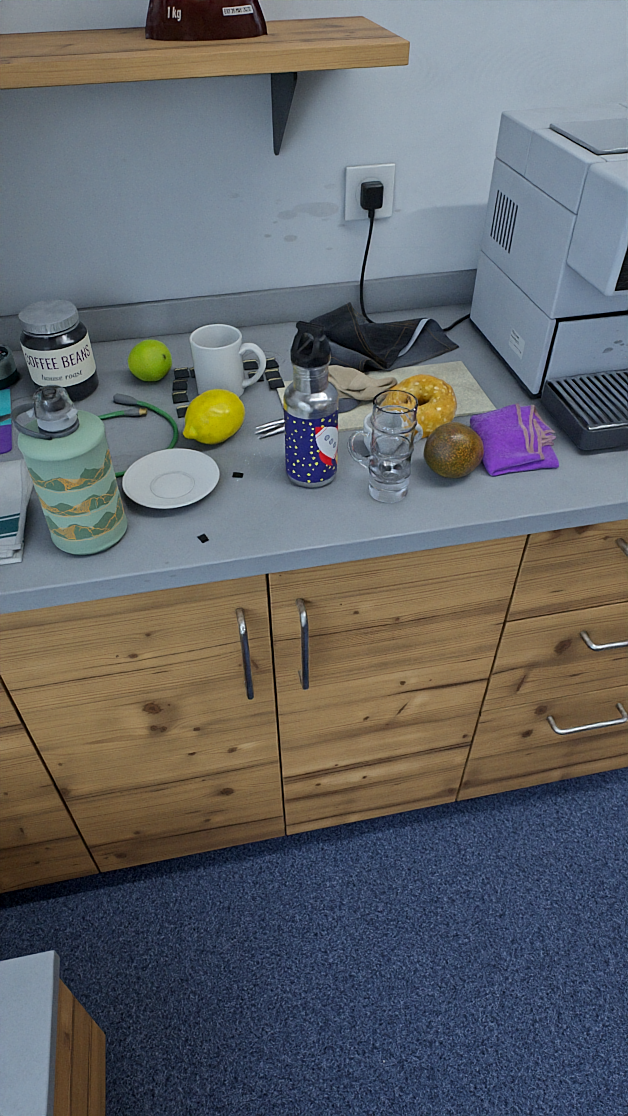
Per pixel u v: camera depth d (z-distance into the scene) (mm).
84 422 803
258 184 1168
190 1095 1232
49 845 1297
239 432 1064
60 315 1062
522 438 994
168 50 858
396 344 1223
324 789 1356
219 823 1366
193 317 1280
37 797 1182
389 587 997
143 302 1255
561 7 1082
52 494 805
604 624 1163
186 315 1275
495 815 1587
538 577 1047
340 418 1079
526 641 1153
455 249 1309
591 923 1421
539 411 1092
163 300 1260
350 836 1558
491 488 958
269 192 1180
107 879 1499
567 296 995
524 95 1155
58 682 996
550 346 1096
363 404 1106
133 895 1475
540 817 1581
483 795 1509
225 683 1072
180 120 1085
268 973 1366
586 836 1549
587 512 935
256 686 1093
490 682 1215
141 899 1469
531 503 934
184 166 1129
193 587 922
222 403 1001
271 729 1181
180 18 885
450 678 1182
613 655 1233
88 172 1108
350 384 1107
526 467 978
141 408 1117
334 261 1280
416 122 1151
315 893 1472
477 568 1006
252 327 1310
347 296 1310
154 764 1184
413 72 1102
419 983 1350
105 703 1049
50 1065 881
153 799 1259
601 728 1408
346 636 1053
